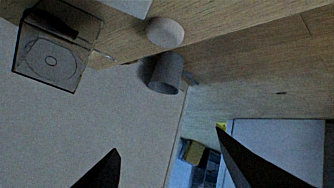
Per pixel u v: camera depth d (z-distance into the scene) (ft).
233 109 8.500
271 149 7.959
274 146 7.936
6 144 4.041
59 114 4.689
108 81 5.507
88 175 0.421
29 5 1.116
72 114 4.870
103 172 0.440
